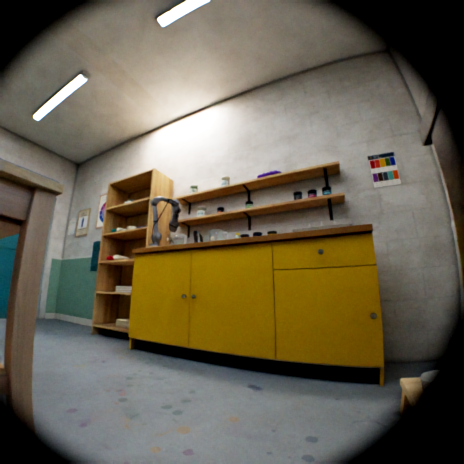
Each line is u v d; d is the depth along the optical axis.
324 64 2.240
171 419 0.864
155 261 2.043
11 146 3.256
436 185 1.564
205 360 1.686
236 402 1.033
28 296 0.669
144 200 2.612
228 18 1.844
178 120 3.155
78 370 1.354
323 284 1.353
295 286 1.430
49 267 3.672
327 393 1.089
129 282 2.923
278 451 0.652
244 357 1.553
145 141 3.414
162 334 1.840
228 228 2.399
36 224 0.716
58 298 3.699
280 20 1.829
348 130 2.000
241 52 2.183
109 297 2.832
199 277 1.786
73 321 3.355
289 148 2.255
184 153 2.952
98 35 1.956
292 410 0.935
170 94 2.744
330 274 1.346
